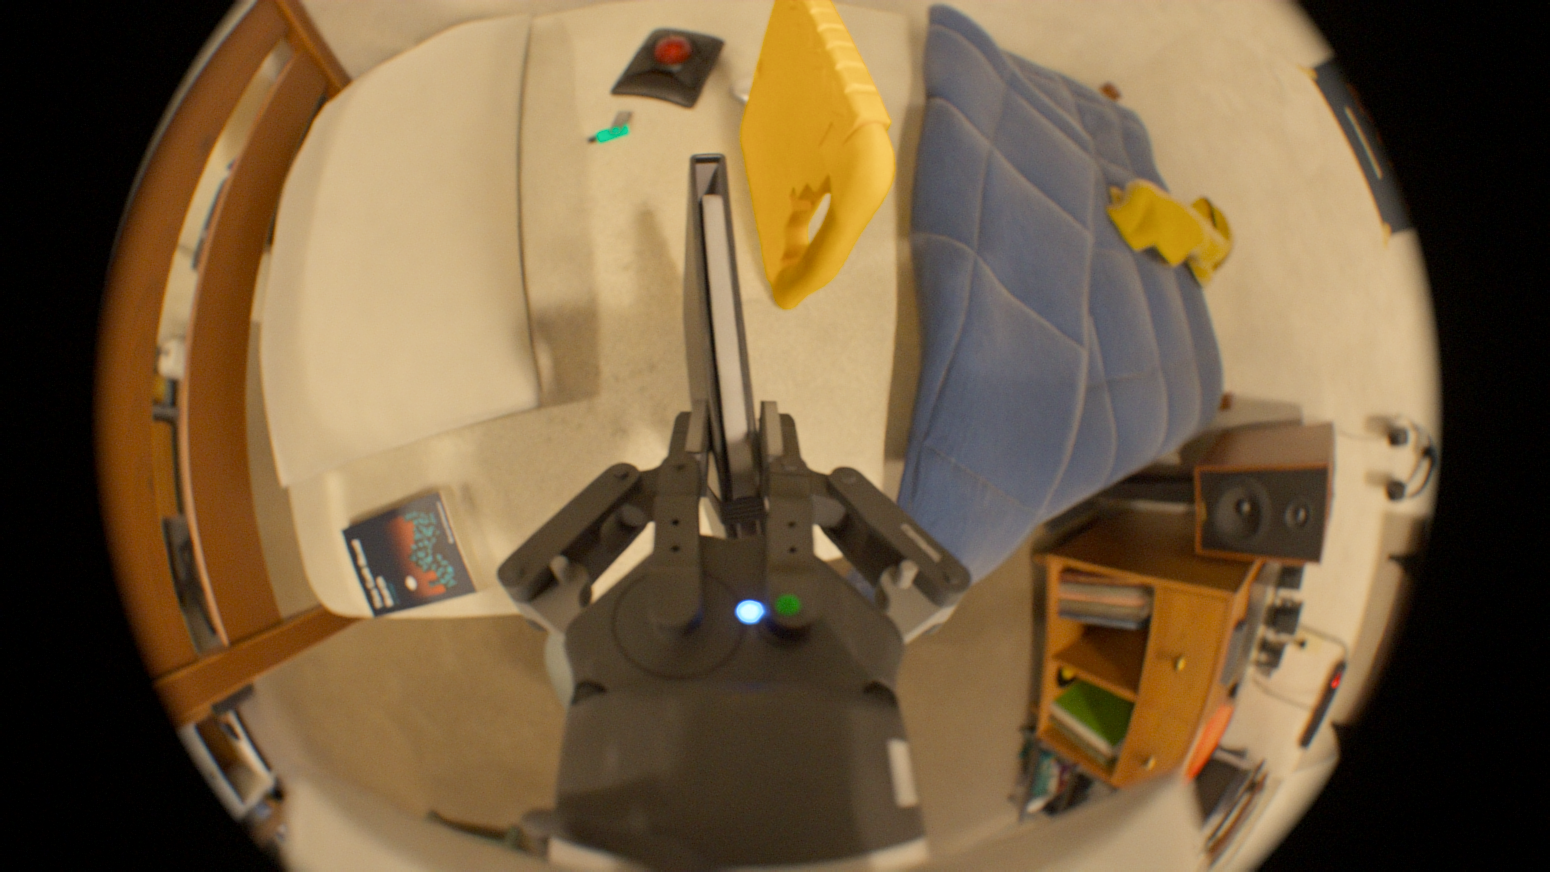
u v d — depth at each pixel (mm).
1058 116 526
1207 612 454
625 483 130
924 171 431
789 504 121
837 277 454
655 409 406
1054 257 468
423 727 711
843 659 87
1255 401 566
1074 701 895
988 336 405
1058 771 836
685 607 88
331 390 253
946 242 408
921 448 392
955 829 982
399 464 345
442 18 343
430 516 328
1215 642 413
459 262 289
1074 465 476
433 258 276
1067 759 793
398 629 745
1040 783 877
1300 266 347
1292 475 328
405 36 331
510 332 320
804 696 59
